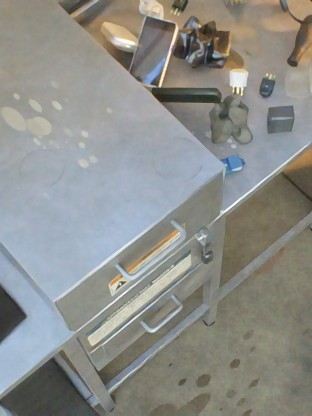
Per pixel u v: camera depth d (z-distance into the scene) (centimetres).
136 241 122.8
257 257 212.2
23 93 133.5
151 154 128.0
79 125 130.6
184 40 157.8
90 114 131.5
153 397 214.8
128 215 123.1
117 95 133.2
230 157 149.3
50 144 129.0
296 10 166.3
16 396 194.7
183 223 133.0
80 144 129.0
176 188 125.1
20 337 135.3
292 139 152.4
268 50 161.9
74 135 129.7
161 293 156.4
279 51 161.7
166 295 158.2
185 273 158.0
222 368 218.1
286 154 150.9
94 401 195.4
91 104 132.4
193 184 125.4
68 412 192.4
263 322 223.9
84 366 160.1
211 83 158.4
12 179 126.2
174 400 214.4
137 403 214.1
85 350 152.5
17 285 139.6
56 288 117.8
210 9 166.7
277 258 232.7
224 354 219.9
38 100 132.8
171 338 202.5
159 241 131.0
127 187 125.3
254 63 160.5
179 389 215.7
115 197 124.5
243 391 215.2
